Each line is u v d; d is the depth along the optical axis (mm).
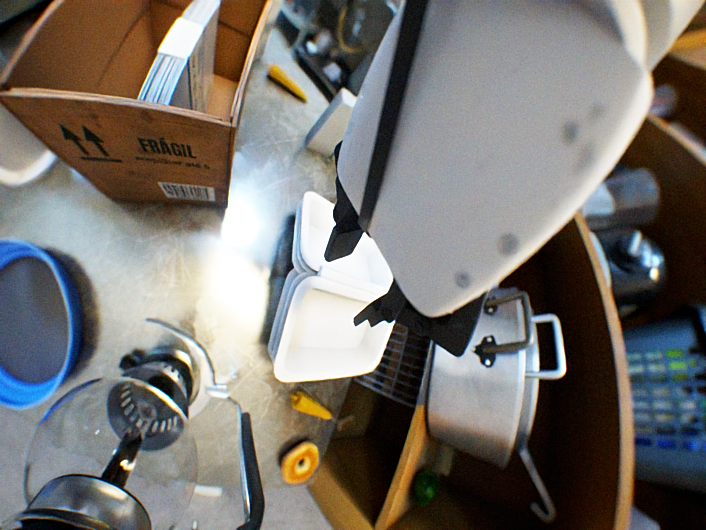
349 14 994
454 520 215
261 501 72
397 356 622
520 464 268
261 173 281
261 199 279
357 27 1075
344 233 128
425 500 214
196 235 200
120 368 95
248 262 256
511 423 168
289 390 275
